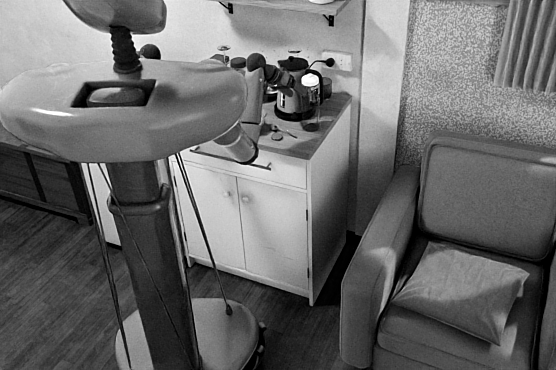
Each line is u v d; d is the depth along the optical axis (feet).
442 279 7.003
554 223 7.167
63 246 10.343
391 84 8.022
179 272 5.958
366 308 6.717
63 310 9.141
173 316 6.212
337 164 8.504
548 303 6.656
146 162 5.134
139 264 5.767
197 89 4.854
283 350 8.297
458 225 7.571
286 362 8.135
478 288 6.840
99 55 10.233
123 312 9.032
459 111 7.890
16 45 11.013
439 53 7.568
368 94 8.260
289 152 7.328
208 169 8.238
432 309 6.699
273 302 9.023
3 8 10.614
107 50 10.084
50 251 10.256
